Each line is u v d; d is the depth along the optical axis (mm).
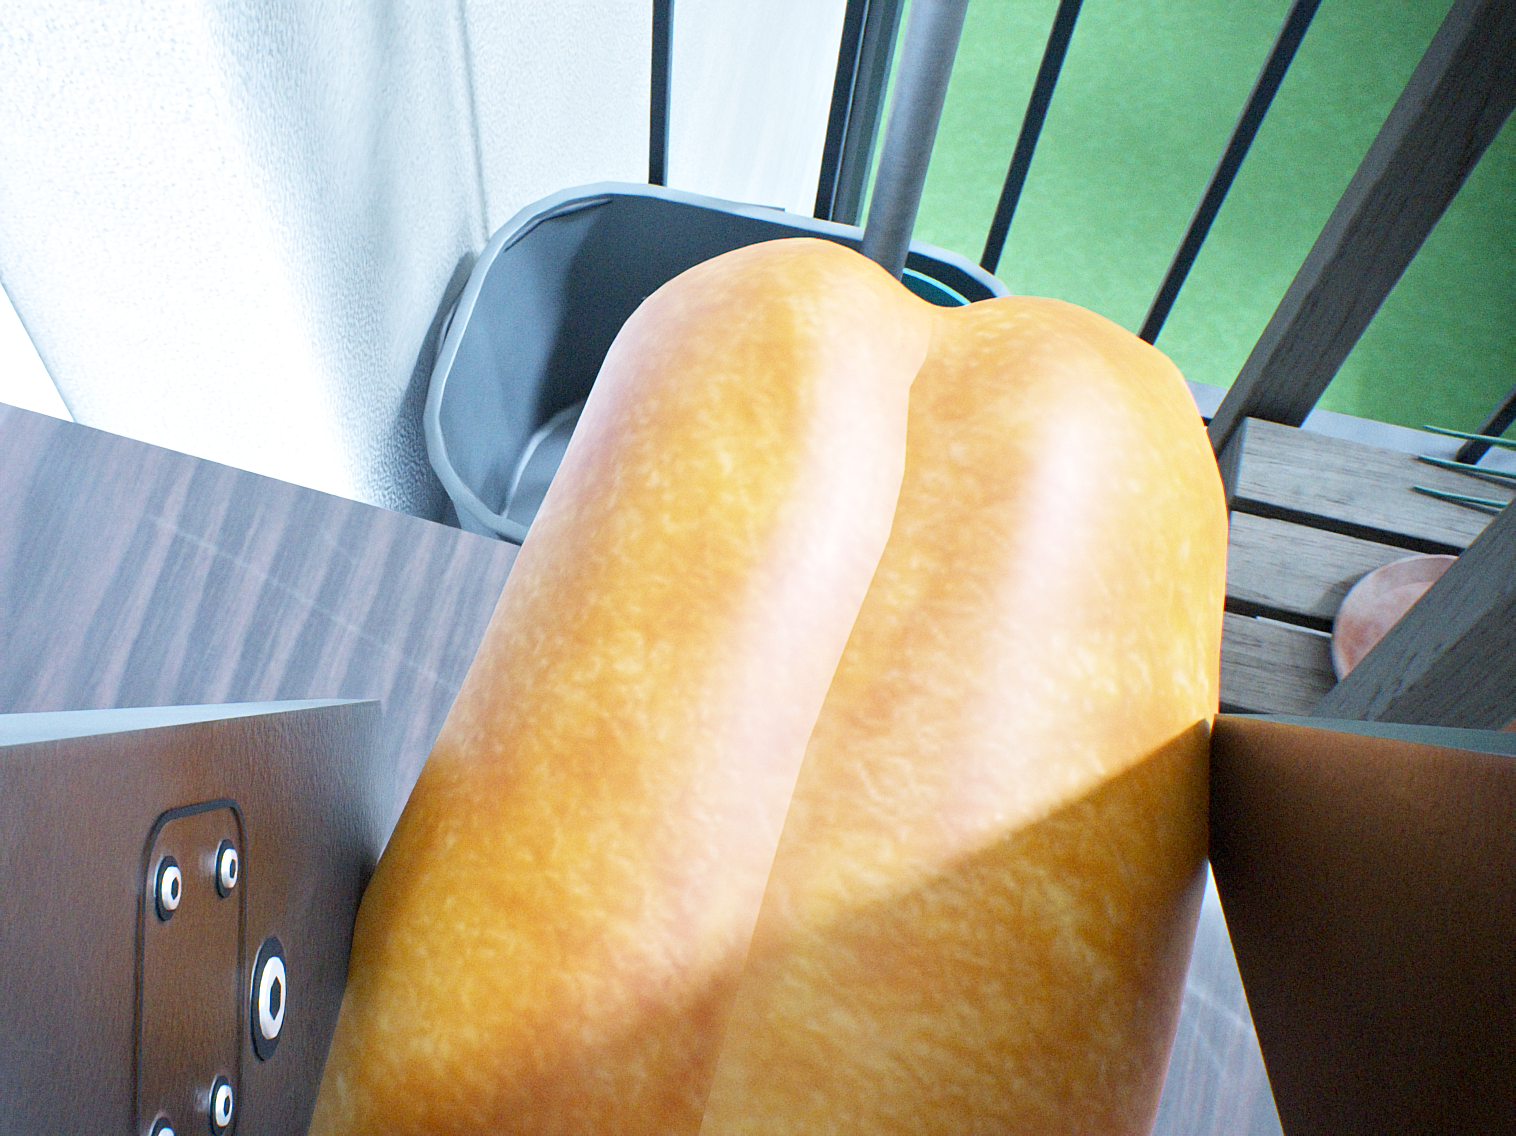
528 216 1216
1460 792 92
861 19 1047
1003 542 136
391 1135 133
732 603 137
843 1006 129
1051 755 134
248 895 117
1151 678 140
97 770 91
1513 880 85
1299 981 121
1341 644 1033
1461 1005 92
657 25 1103
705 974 131
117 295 948
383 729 157
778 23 2813
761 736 135
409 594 541
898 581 138
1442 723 692
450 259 1216
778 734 135
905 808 132
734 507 139
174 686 533
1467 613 634
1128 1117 134
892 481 140
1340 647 1031
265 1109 121
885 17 4483
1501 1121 87
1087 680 136
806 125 3834
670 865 132
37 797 84
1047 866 133
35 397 1040
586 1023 130
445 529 550
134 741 97
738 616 136
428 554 547
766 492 139
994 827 132
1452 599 653
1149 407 143
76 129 820
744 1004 131
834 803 134
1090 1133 132
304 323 954
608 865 132
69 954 88
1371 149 957
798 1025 130
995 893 131
